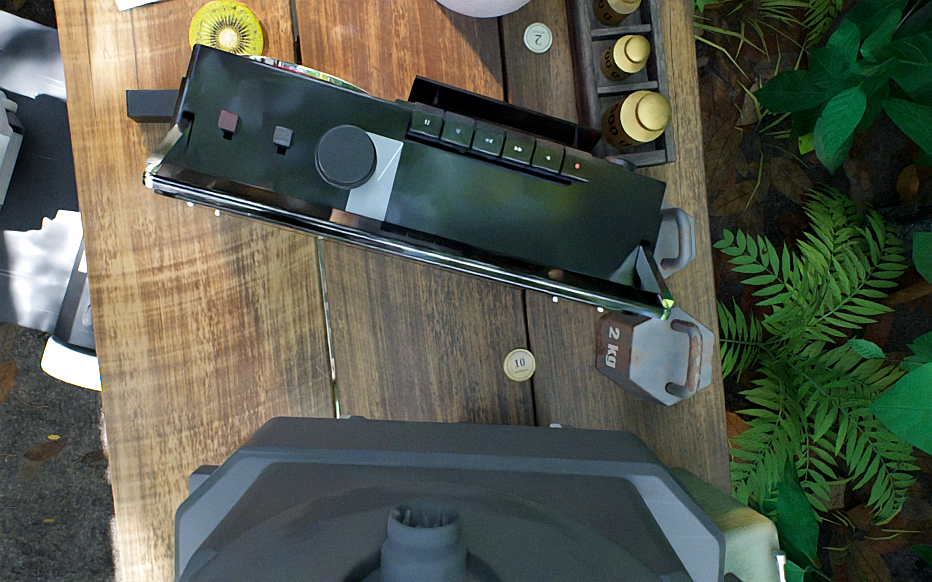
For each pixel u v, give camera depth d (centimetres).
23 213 103.3
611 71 52.7
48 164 103.8
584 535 8.2
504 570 6.6
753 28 142.2
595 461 14.3
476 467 14.2
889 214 142.2
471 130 38.3
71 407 121.0
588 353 55.3
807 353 137.7
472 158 40.5
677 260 48.7
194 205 39.1
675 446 56.8
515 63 53.8
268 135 37.8
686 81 56.3
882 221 136.9
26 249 103.5
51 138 103.8
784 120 144.2
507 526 7.6
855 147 146.9
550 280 35.7
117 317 49.0
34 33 103.1
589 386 55.4
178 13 49.3
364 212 38.8
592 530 8.5
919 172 149.8
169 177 32.4
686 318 50.6
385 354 52.5
